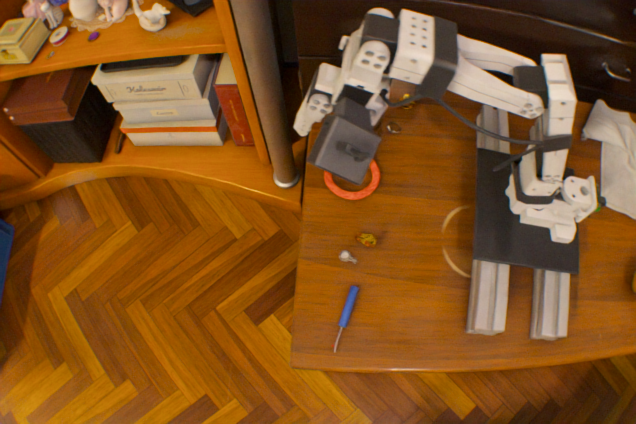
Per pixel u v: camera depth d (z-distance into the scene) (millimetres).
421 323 500
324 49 709
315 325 505
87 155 1138
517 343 480
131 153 1192
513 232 492
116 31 801
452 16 602
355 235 531
